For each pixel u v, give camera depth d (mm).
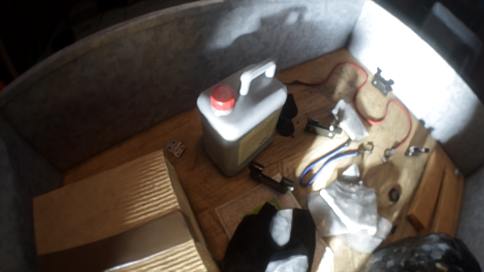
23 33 583
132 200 215
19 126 141
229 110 347
